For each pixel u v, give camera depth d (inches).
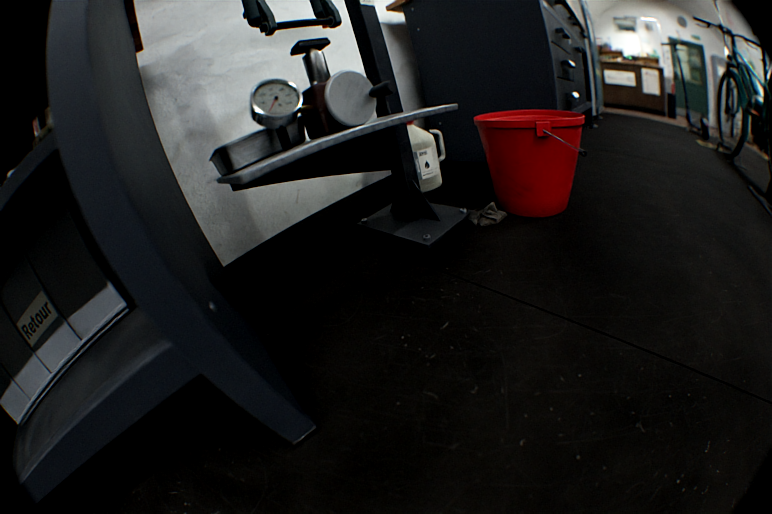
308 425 10.61
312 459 9.82
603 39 123.89
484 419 9.84
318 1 11.57
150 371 5.40
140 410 5.11
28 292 3.53
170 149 22.75
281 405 9.26
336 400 12.57
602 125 61.03
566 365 10.53
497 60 27.45
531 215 22.71
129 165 4.99
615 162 31.07
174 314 5.79
